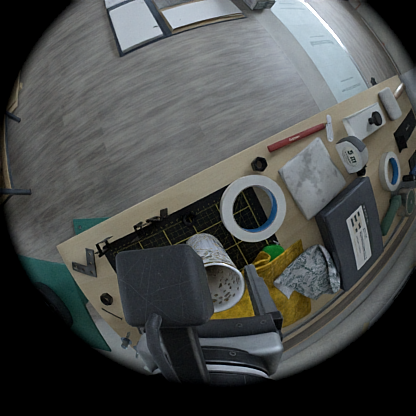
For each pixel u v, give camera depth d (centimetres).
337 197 37.4
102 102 105.2
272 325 9.1
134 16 110.3
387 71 155.6
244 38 124.3
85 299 45.7
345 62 139.5
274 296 31.5
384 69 154.4
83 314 33.2
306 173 37.5
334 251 33.2
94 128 103.1
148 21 111.4
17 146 89.8
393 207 38.3
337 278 33.9
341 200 34.8
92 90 104.7
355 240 33.8
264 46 126.0
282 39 129.8
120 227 32.0
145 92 109.9
